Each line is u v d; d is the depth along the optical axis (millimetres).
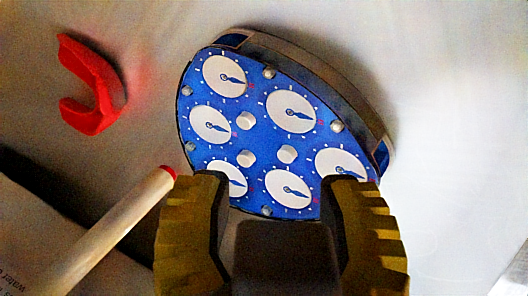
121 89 371
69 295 388
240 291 138
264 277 138
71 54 380
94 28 367
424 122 273
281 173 303
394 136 285
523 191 261
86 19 368
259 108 293
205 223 217
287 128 289
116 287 396
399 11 258
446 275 301
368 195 233
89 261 323
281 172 302
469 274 294
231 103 301
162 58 346
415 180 288
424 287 312
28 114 445
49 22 388
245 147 308
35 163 468
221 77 298
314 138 282
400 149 286
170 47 340
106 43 367
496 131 257
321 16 280
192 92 314
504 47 241
